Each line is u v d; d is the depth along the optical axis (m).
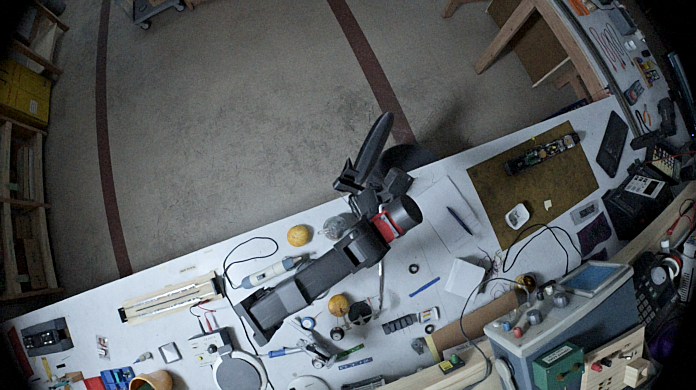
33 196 1.674
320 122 1.867
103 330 0.813
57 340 0.735
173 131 1.880
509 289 0.822
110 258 1.749
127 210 1.800
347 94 1.895
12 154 1.600
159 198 1.809
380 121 0.956
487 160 0.883
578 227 0.846
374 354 0.802
